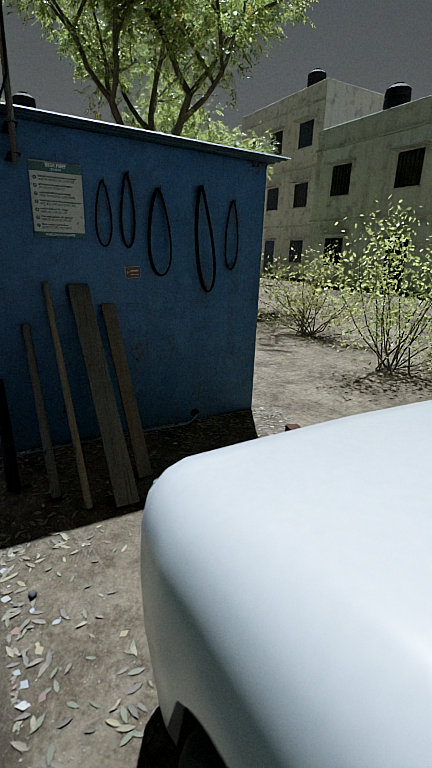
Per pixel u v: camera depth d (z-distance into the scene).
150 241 2.773
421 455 0.925
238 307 3.360
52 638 1.496
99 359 2.540
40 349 2.708
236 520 0.730
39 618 1.574
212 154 2.888
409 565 0.562
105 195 2.628
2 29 1.935
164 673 0.886
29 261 2.528
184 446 2.997
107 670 1.389
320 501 0.747
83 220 2.600
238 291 3.316
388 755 0.386
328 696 0.452
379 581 0.535
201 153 2.848
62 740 1.188
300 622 0.521
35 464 2.678
